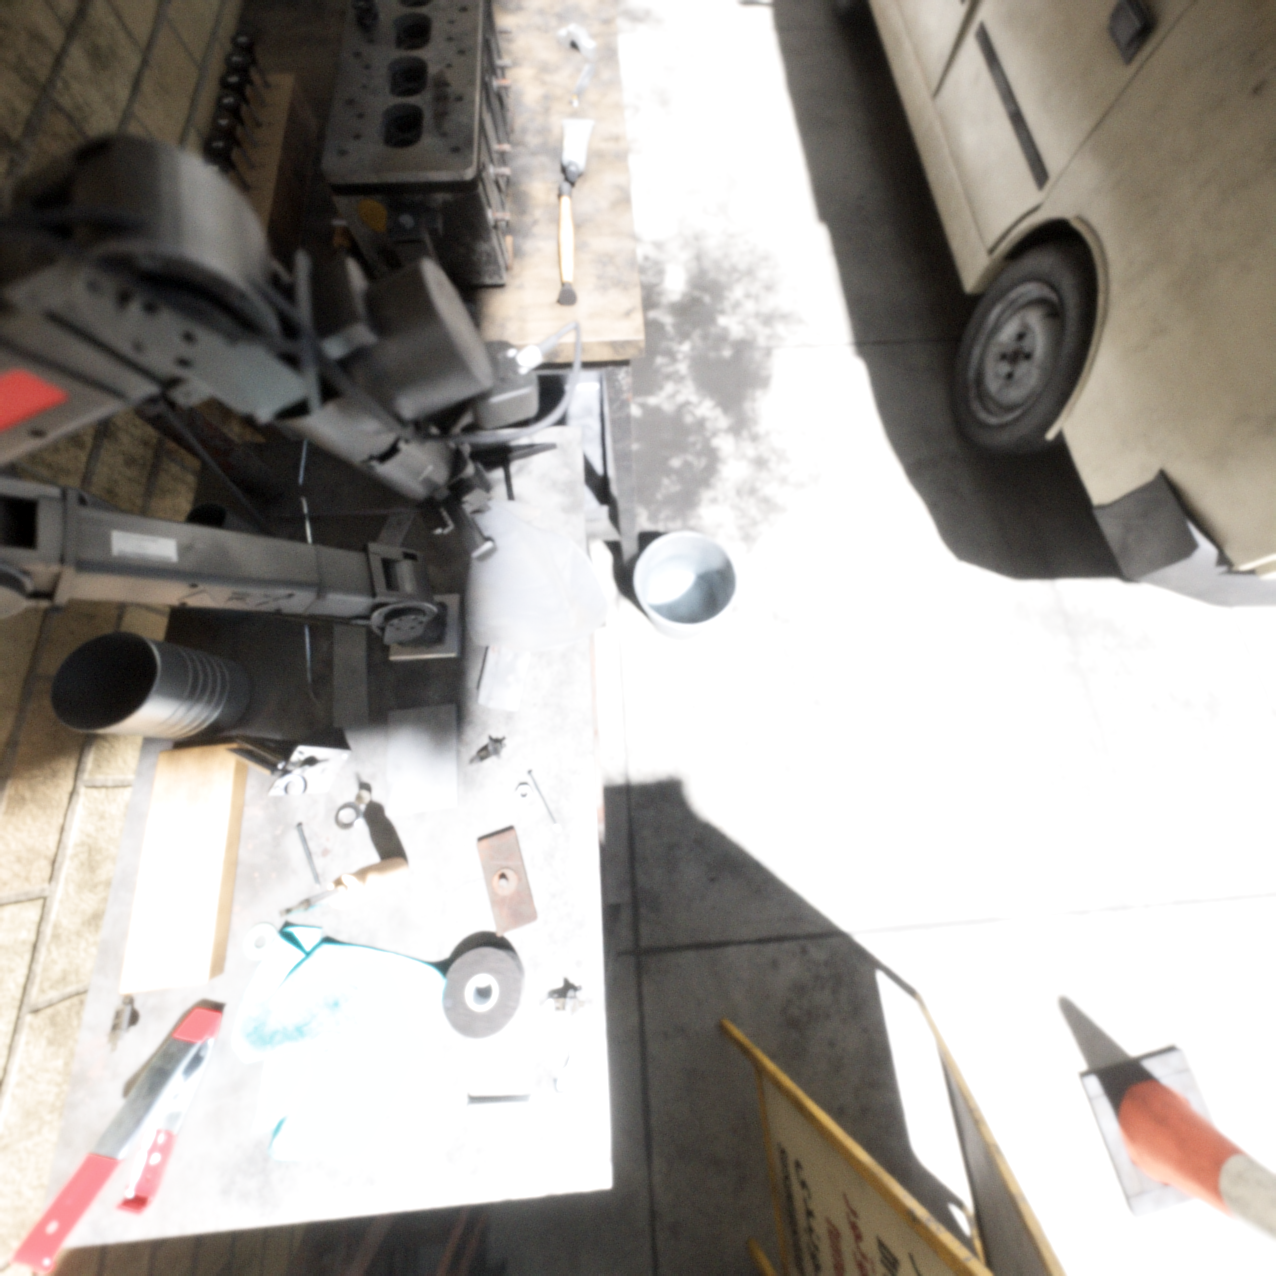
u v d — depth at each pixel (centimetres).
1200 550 98.5
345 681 59.3
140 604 62.3
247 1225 45.3
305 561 41.6
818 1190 83.2
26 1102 48.0
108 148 18.5
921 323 181.0
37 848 50.2
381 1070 48.5
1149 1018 120.2
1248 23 86.1
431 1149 47.1
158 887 51.0
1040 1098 115.2
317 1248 60.4
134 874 53.3
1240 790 135.9
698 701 140.0
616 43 82.8
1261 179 84.5
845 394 171.3
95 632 56.9
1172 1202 109.2
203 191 19.2
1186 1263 107.4
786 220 194.6
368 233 58.7
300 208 69.2
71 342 19.3
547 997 50.8
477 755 56.5
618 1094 113.9
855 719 139.4
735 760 135.6
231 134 61.2
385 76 57.6
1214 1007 121.1
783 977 121.2
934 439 166.7
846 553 154.0
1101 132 109.7
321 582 41.8
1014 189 134.4
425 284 23.2
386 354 24.0
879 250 190.9
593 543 153.4
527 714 58.9
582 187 73.0
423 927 52.4
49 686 52.1
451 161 53.8
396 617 47.6
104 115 62.0
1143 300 103.1
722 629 146.2
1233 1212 94.2
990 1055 117.4
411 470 32.0
